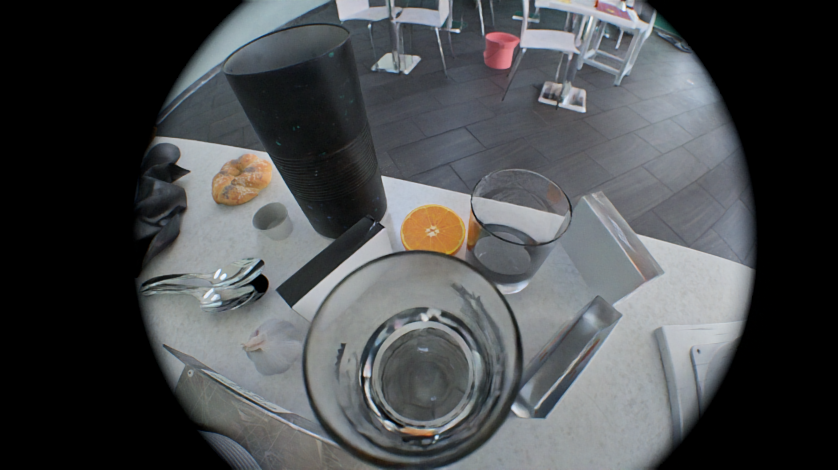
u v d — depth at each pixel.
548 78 2.459
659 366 0.242
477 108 2.113
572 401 0.228
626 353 0.250
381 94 2.232
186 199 0.356
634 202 1.575
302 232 0.328
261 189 0.362
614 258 0.242
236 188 0.341
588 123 2.039
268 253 0.311
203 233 0.326
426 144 1.847
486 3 4.052
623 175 1.709
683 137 2.013
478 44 2.912
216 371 0.234
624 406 0.223
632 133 1.992
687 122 2.162
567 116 2.083
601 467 0.196
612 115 2.127
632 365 0.243
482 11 3.742
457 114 2.060
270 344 0.213
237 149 0.424
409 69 2.467
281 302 0.277
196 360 0.231
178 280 0.263
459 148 1.826
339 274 0.223
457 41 2.955
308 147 0.209
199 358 0.239
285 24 3.389
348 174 0.248
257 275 0.264
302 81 0.169
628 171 1.735
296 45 0.222
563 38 1.936
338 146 0.221
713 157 1.890
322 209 0.270
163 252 0.308
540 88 2.334
